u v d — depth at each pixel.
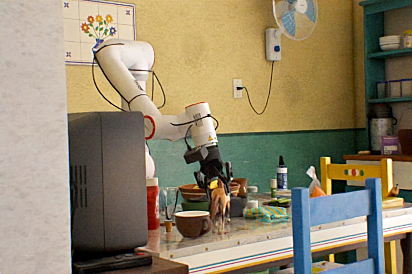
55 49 0.924
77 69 3.089
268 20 3.946
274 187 2.665
